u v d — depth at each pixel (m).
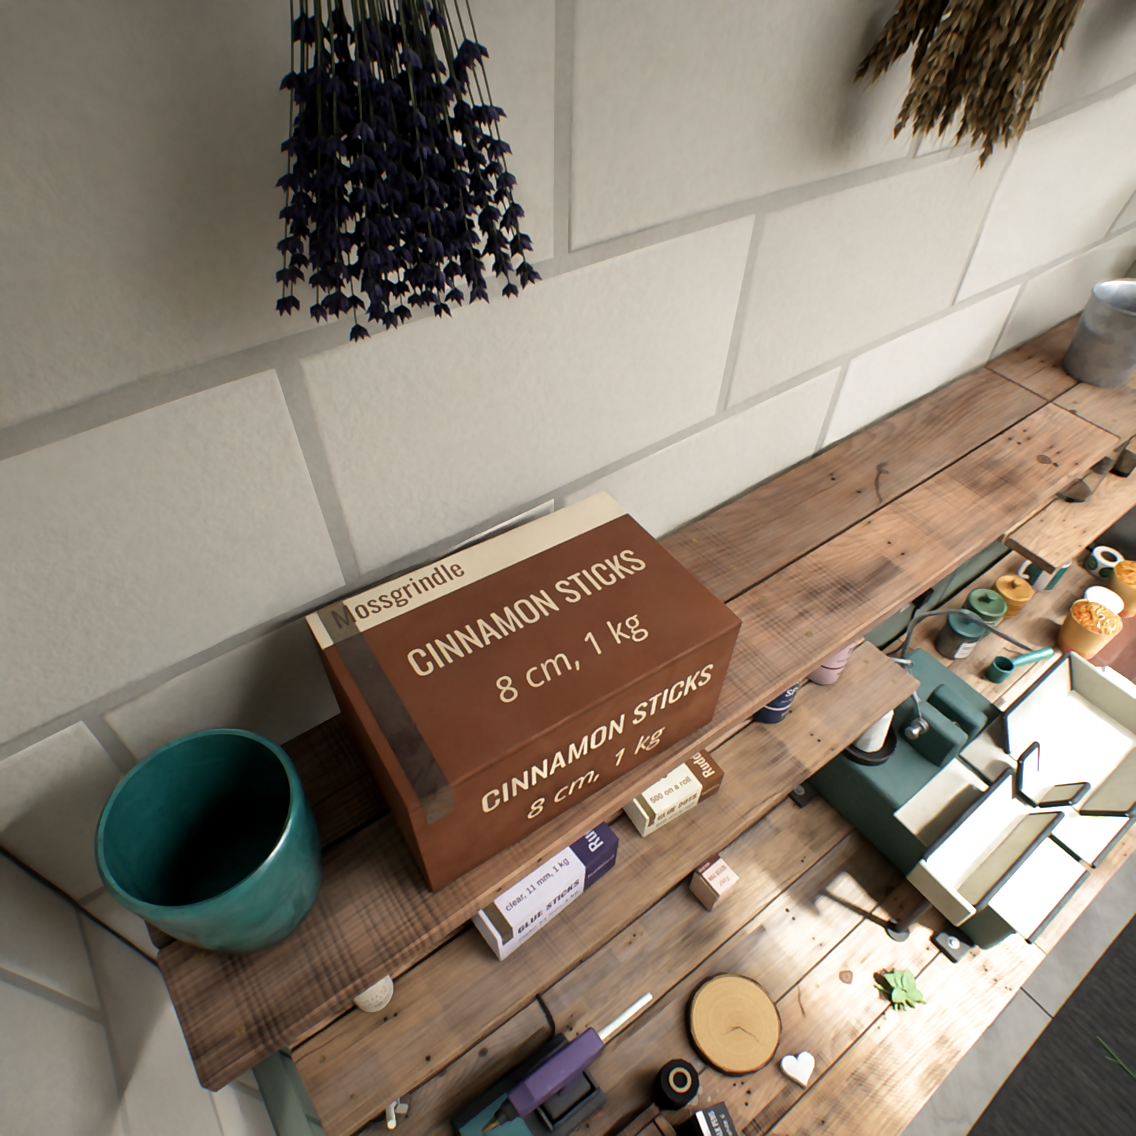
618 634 0.496
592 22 0.401
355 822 0.541
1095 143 0.844
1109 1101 1.849
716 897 1.221
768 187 0.567
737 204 0.560
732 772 0.948
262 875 0.401
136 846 0.449
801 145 0.559
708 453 0.750
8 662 0.425
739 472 0.814
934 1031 1.144
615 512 0.582
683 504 0.783
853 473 0.827
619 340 0.573
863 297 0.747
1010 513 0.784
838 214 0.640
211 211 0.348
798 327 0.710
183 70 0.309
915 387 0.958
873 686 1.043
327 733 0.591
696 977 1.203
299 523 0.494
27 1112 0.407
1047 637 1.702
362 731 0.467
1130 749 1.303
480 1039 1.139
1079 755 1.295
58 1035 0.460
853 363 0.817
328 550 0.524
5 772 0.470
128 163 0.316
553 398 0.567
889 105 0.591
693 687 0.533
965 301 0.898
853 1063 1.115
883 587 0.708
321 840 0.531
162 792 0.466
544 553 0.549
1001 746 1.313
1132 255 1.156
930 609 1.813
